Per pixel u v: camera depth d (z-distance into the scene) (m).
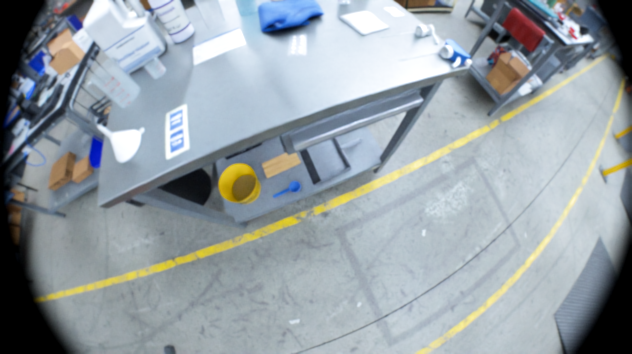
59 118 0.552
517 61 1.212
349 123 0.470
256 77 0.411
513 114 1.485
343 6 0.543
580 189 1.148
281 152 1.114
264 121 0.363
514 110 1.506
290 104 0.378
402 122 0.760
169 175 0.339
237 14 0.543
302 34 0.475
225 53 0.454
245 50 0.454
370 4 0.554
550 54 0.756
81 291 0.856
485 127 1.416
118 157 0.326
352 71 0.414
